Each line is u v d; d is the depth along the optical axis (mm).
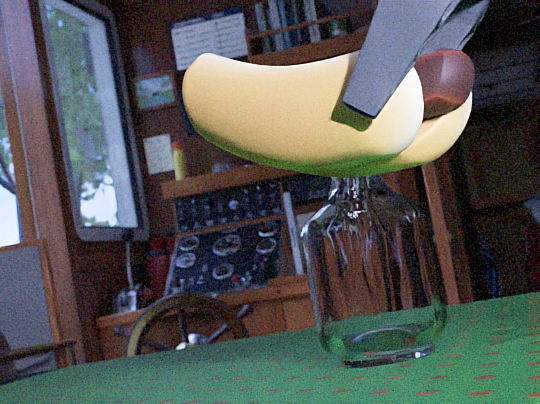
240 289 2801
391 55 347
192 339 2735
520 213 7936
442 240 2339
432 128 378
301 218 3109
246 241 3079
